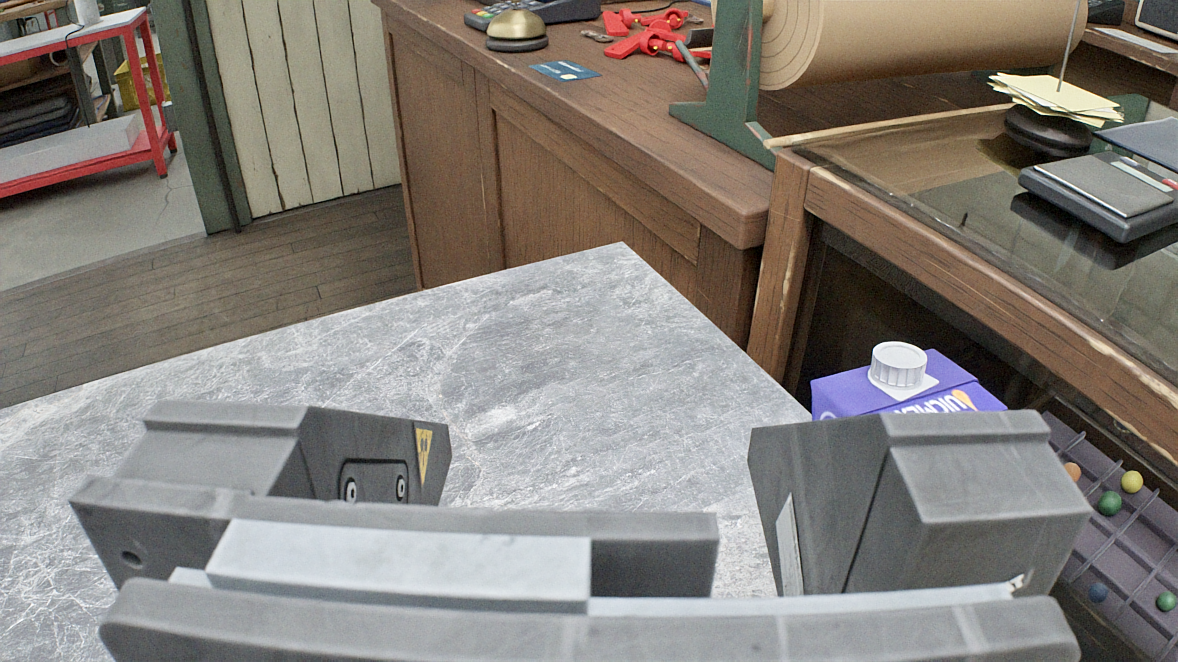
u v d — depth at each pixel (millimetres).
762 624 63
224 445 91
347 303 2081
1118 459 565
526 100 834
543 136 869
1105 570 475
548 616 64
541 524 75
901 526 85
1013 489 82
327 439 102
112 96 3610
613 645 62
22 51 2377
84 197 2824
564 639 62
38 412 410
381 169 2683
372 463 122
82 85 2932
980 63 665
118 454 383
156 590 65
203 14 2046
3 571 307
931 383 187
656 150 621
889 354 190
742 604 72
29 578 306
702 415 416
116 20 2558
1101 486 542
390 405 423
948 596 71
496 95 977
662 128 668
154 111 3817
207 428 92
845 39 542
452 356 461
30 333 1966
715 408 421
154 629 61
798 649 60
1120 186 406
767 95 765
